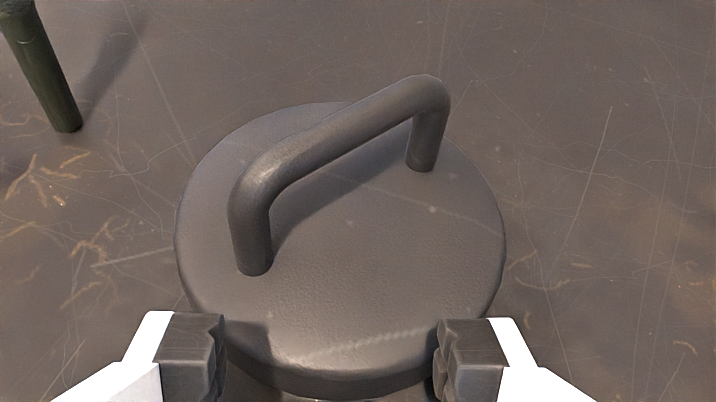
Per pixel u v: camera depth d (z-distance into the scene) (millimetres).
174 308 188
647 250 217
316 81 264
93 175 220
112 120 239
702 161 250
